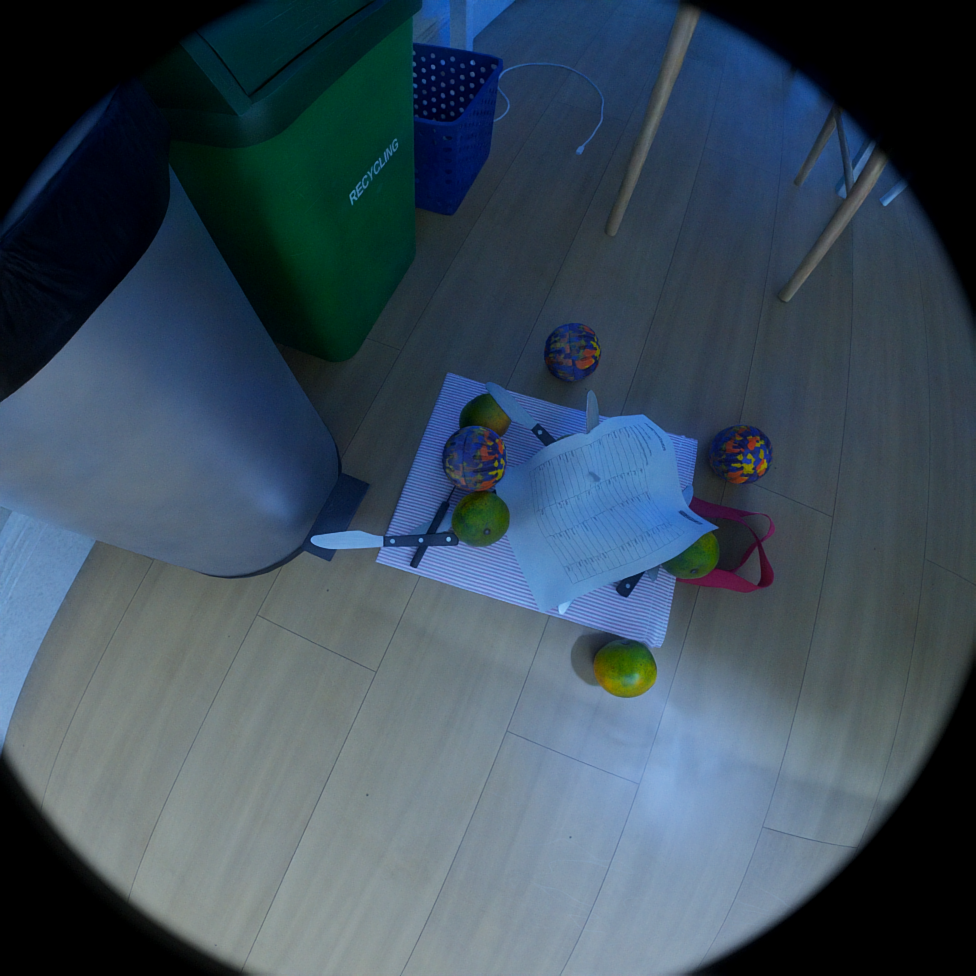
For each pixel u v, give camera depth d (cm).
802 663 62.3
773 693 61.0
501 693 61.3
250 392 40.5
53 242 18.2
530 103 101.7
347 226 57.8
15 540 53.3
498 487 67.5
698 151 97.1
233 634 63.4
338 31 38.8
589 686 61.6
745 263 85.9
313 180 46.9
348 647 63.0
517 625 64.1
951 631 63.1
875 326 82.0
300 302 61.9
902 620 64.0
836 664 62.1
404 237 76.0
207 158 40.8
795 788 56.8
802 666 62.1
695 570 59.8
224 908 51.6
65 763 56.7
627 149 96.4
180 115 35.2
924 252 90.6
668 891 53.0
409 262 82.8
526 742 59.3
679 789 57.2
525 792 57.3
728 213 90.5
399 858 54.6
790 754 58.3
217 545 50.3
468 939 51.3
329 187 50.2
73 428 26.3
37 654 61.5
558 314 81.0
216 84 31.8
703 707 60.6
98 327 23.8
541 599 64.3
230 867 53.5
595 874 54.0
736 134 100.3
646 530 59.5
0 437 23.1
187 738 58.7
